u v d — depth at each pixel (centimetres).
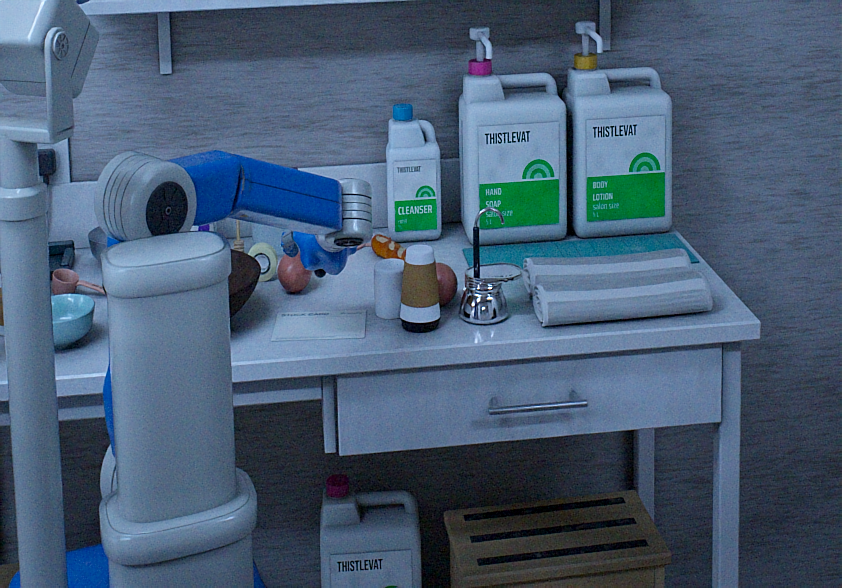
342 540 230.1
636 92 233.7
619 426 197.0
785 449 259.8
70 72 133.7
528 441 252.7
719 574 203.8
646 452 250.3
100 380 184.3
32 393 136.2
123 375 135.3
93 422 241.4
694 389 197.8
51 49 130.5
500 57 242.5
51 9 132.8
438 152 232.6
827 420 260.2
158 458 136.5
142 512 136.9
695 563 260.4
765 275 254.6
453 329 196.0
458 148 243.6
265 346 191.8
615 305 195.7
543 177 230.0
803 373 258.2
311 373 188.1
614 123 230.4
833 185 254.1
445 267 204.1
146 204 147.8
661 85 247.1
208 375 137.7
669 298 197.1
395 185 231.7
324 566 230.6
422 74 241.0
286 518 248.4
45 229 136.3
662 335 194.2
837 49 250.7
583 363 195.0
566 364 194.7
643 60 246.1
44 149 232.2
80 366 186.8
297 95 238.6
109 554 136.1
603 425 196.7
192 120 236.7
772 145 251.4
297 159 240.1
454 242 233.7
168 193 149.8
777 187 252.6
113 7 212.7
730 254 253.1
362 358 188.8
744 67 248.8
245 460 246.0
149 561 135.3
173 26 234.2
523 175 229.5
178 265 134.6
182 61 235.2
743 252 253.4
